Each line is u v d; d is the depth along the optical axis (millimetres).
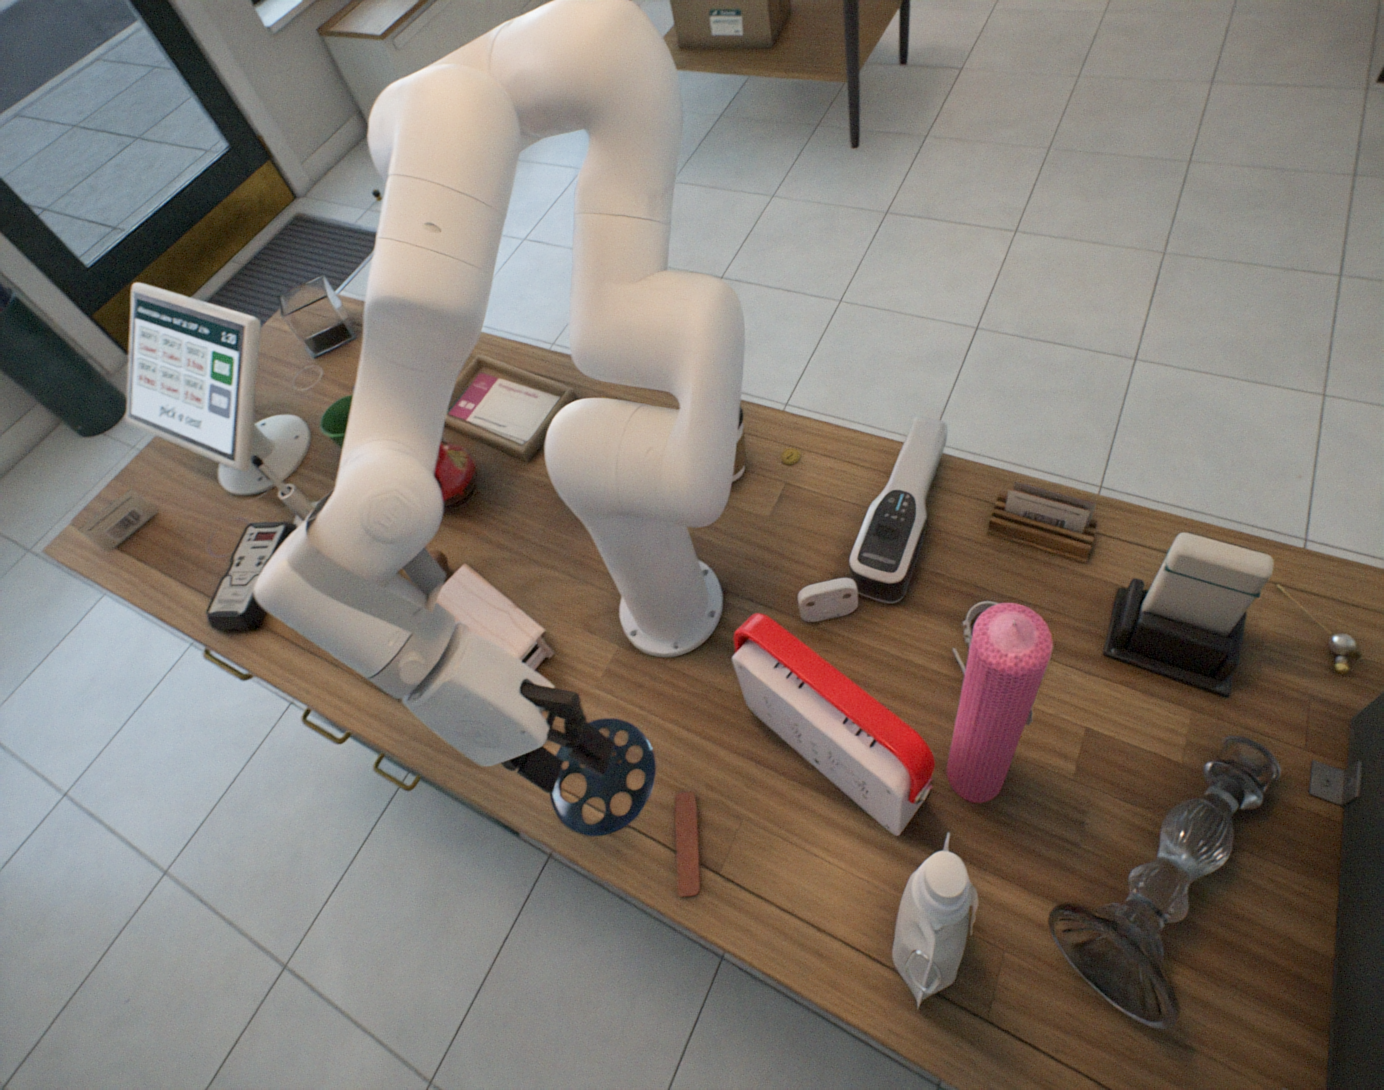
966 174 2736
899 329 2395
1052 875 706
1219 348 2126
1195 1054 621
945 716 802
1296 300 2163
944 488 951
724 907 745
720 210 2898
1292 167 2442
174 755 2070
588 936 1630
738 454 975
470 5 3619
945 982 643
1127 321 2239
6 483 2834
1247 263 2271
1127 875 695
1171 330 2191
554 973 1605
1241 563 662
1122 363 2162
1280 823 694
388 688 602
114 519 1161
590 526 739
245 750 2036
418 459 589
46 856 1982
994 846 728
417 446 655
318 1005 1661
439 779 873
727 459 672
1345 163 2407
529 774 707
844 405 2273
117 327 3058
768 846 767
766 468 1020
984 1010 662
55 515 2688
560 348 2652
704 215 2900
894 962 686
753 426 1063
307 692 970
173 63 3004
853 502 966
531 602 978
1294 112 2576
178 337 1081
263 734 2052
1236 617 709
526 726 625
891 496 889
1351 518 1798
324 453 1202
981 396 2195
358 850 1831
